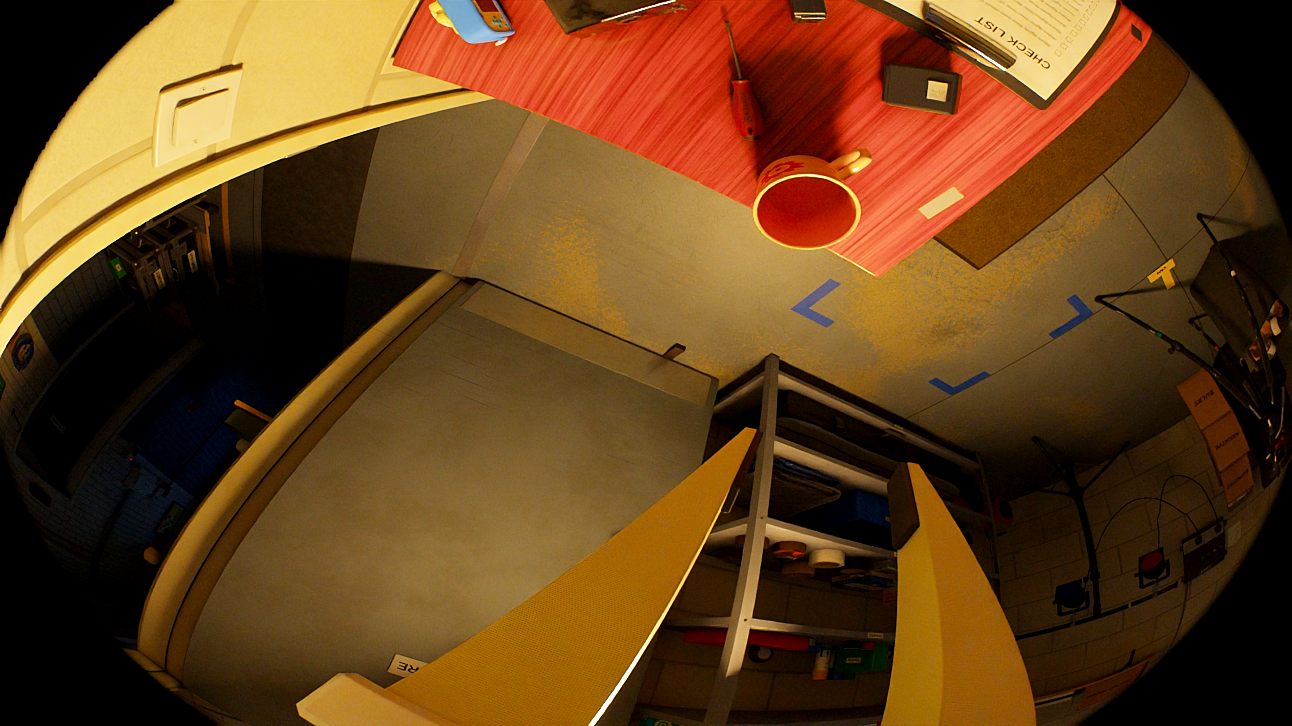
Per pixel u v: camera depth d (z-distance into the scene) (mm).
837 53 326
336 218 1655
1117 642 986
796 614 1481
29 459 1177
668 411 1728
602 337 1857
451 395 1373
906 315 1543
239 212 1712
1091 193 1001
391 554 960
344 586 842
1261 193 508
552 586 58
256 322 2417
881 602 1673
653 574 64
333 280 1959
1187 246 963
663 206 1408
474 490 1192
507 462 1300
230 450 4025
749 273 1547
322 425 1163
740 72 352
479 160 1375
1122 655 852
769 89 370
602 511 1316
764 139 413
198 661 450
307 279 1990
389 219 1627
